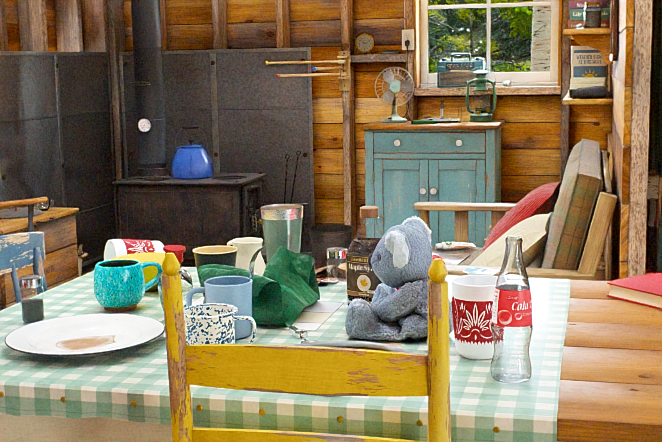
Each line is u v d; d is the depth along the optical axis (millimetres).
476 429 1353
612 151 4271
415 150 5612
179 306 1353
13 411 1525
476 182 5556
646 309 1887
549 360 1577
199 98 6277
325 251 5893
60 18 6041
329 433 1406
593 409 1357
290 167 6199
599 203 2929
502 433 1345
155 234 5357
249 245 2115
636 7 2775
